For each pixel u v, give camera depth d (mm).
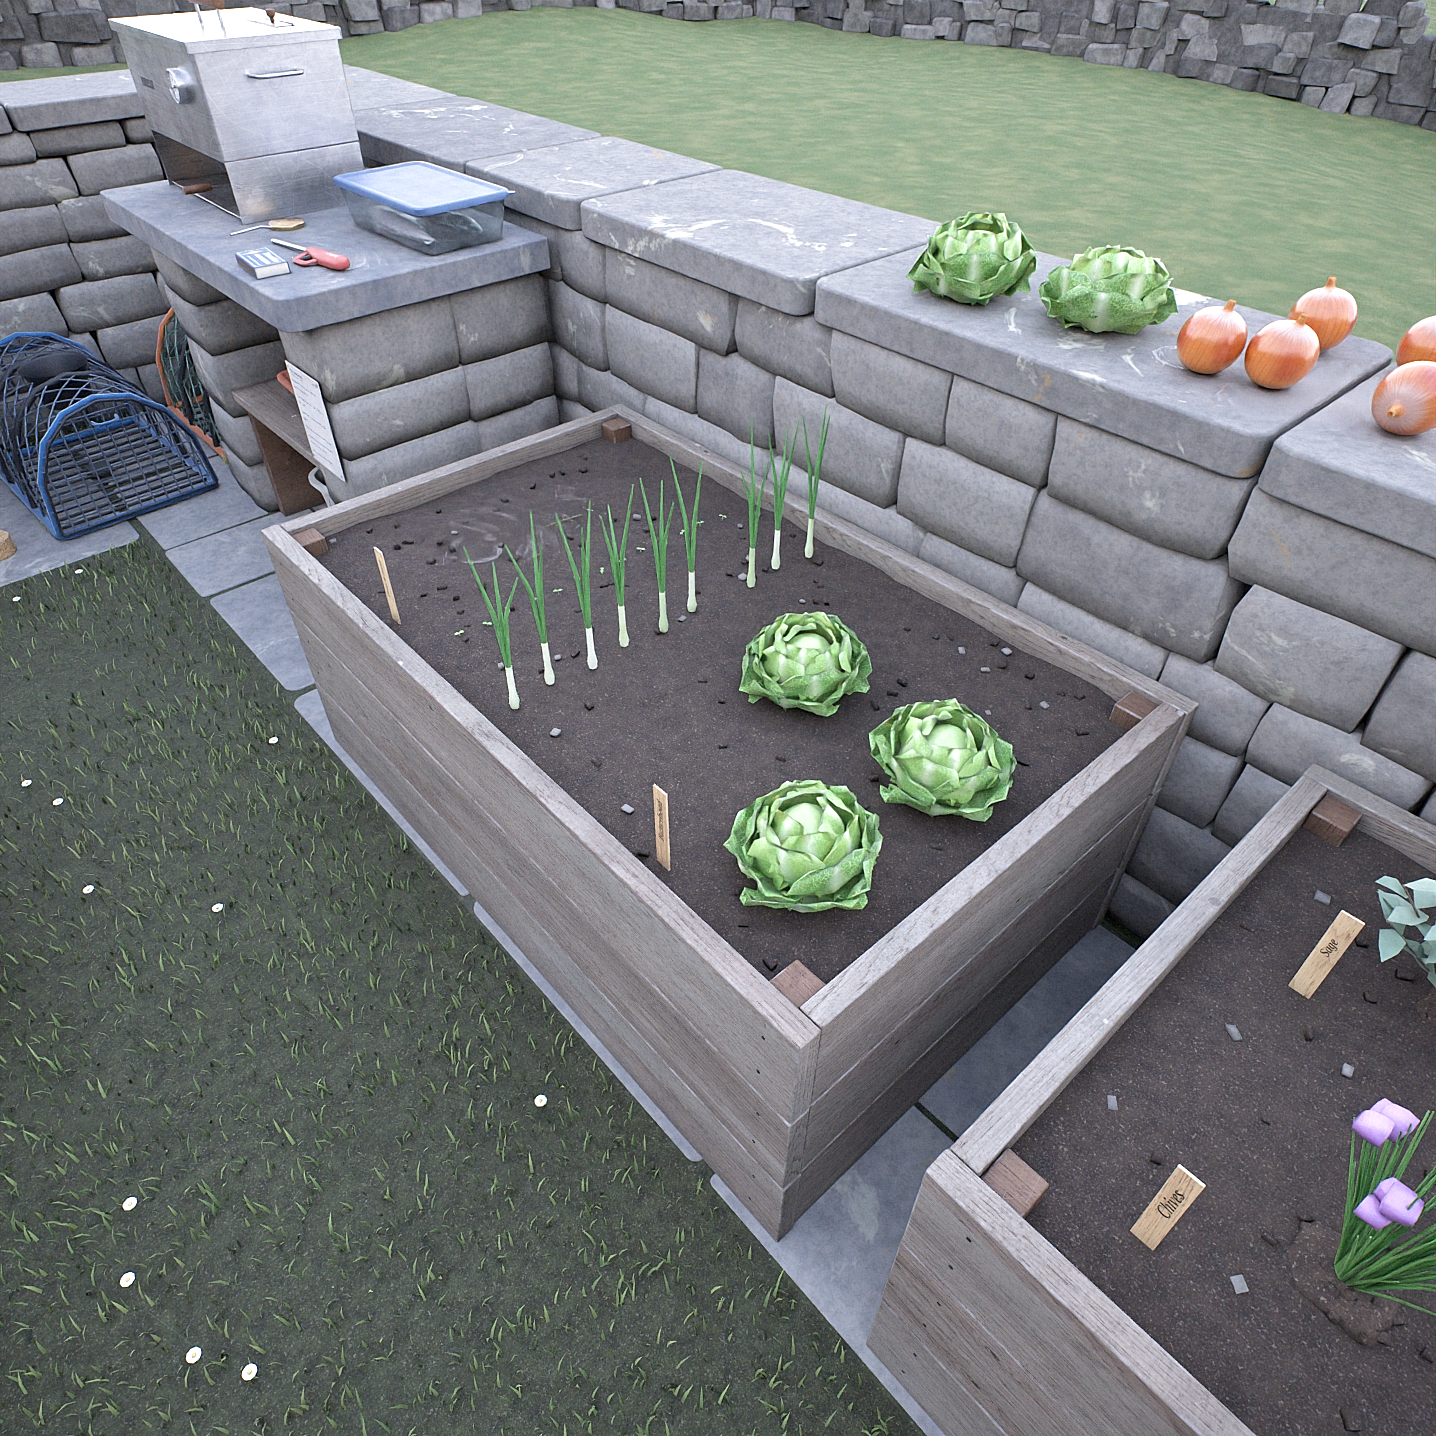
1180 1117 926
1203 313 1204
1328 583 1139
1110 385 1226
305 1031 1500
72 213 2781
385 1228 1285
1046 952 1489
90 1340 1188
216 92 1885
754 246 1655
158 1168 1344
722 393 1811
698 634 1495
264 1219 1293
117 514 2624
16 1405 1138
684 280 1750
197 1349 1159
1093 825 1281
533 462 1917
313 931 1639
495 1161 1351
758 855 1082
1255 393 1205
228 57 1870
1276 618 1207
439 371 1989
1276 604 1199
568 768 1283
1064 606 1445
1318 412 1166
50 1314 1209
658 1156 1356
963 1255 871
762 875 1104
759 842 1081
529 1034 1496
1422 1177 885
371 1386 1152
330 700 1850
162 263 2311
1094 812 1249
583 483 1866
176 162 2259
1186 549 1256
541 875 1324
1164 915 1566
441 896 1693
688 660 1448
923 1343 1042
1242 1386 763
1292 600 1182
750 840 1116
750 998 981
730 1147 1234
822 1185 1284
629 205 1848
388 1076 1444
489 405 2099
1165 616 1322
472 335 1994
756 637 1396
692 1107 1279
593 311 1995
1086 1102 936
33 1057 1467
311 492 2671
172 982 1565
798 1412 1133
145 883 1715
